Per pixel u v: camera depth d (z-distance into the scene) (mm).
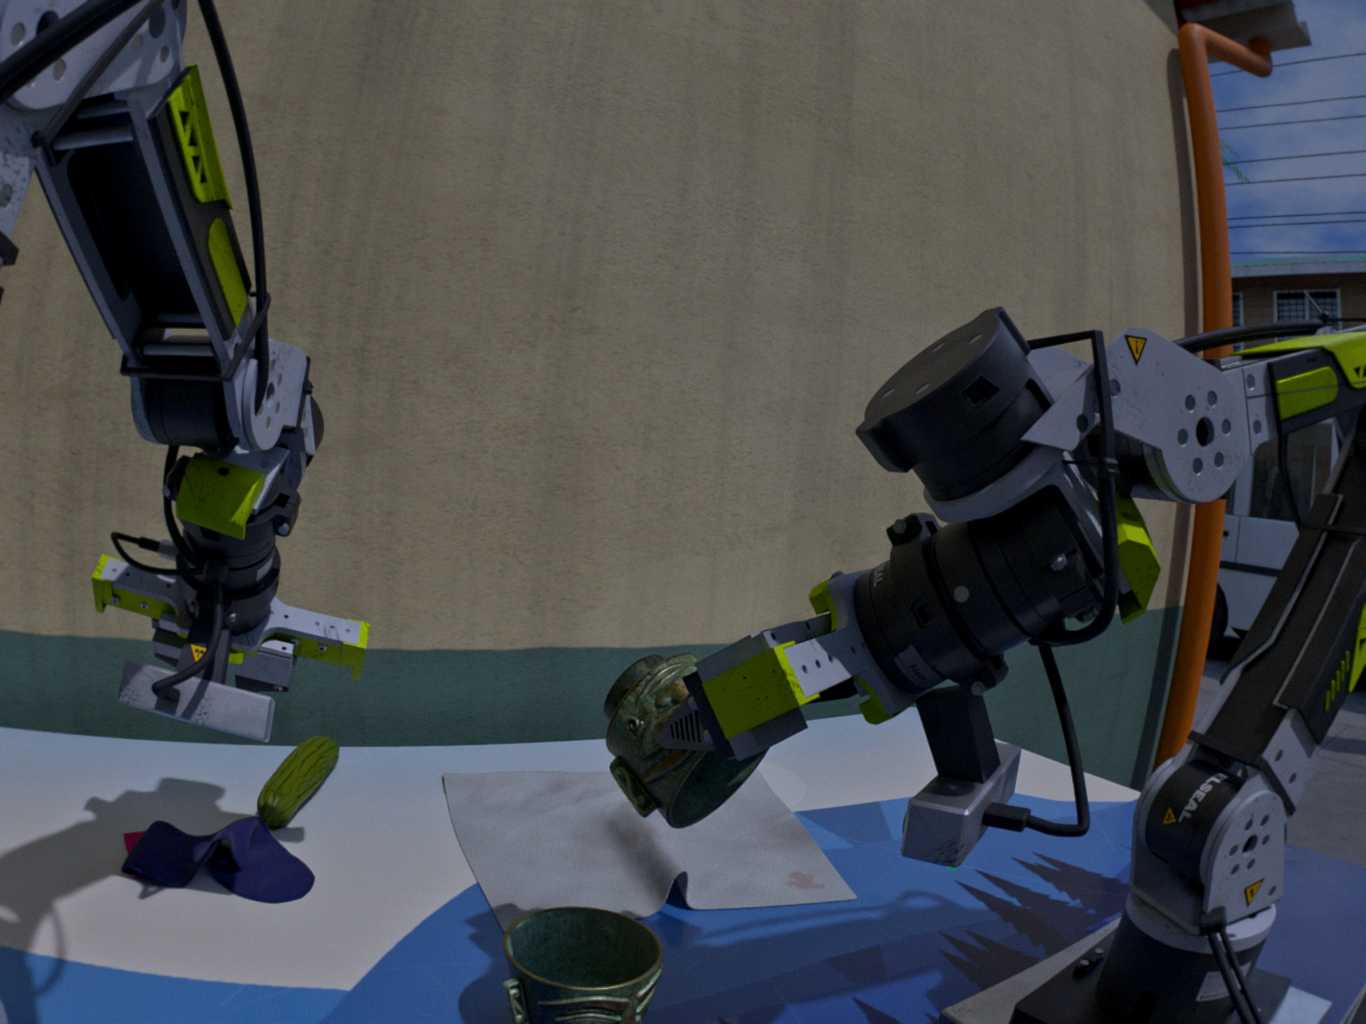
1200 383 271
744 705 275
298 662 795
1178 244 1553
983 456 267
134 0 129
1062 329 1332
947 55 1162
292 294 761
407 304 821
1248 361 324
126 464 691
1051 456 264
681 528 999
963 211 1192
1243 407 283
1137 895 355
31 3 123
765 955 476
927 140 1147
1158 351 266
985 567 291
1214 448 274
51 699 657
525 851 597
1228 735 339
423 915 480
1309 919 435
